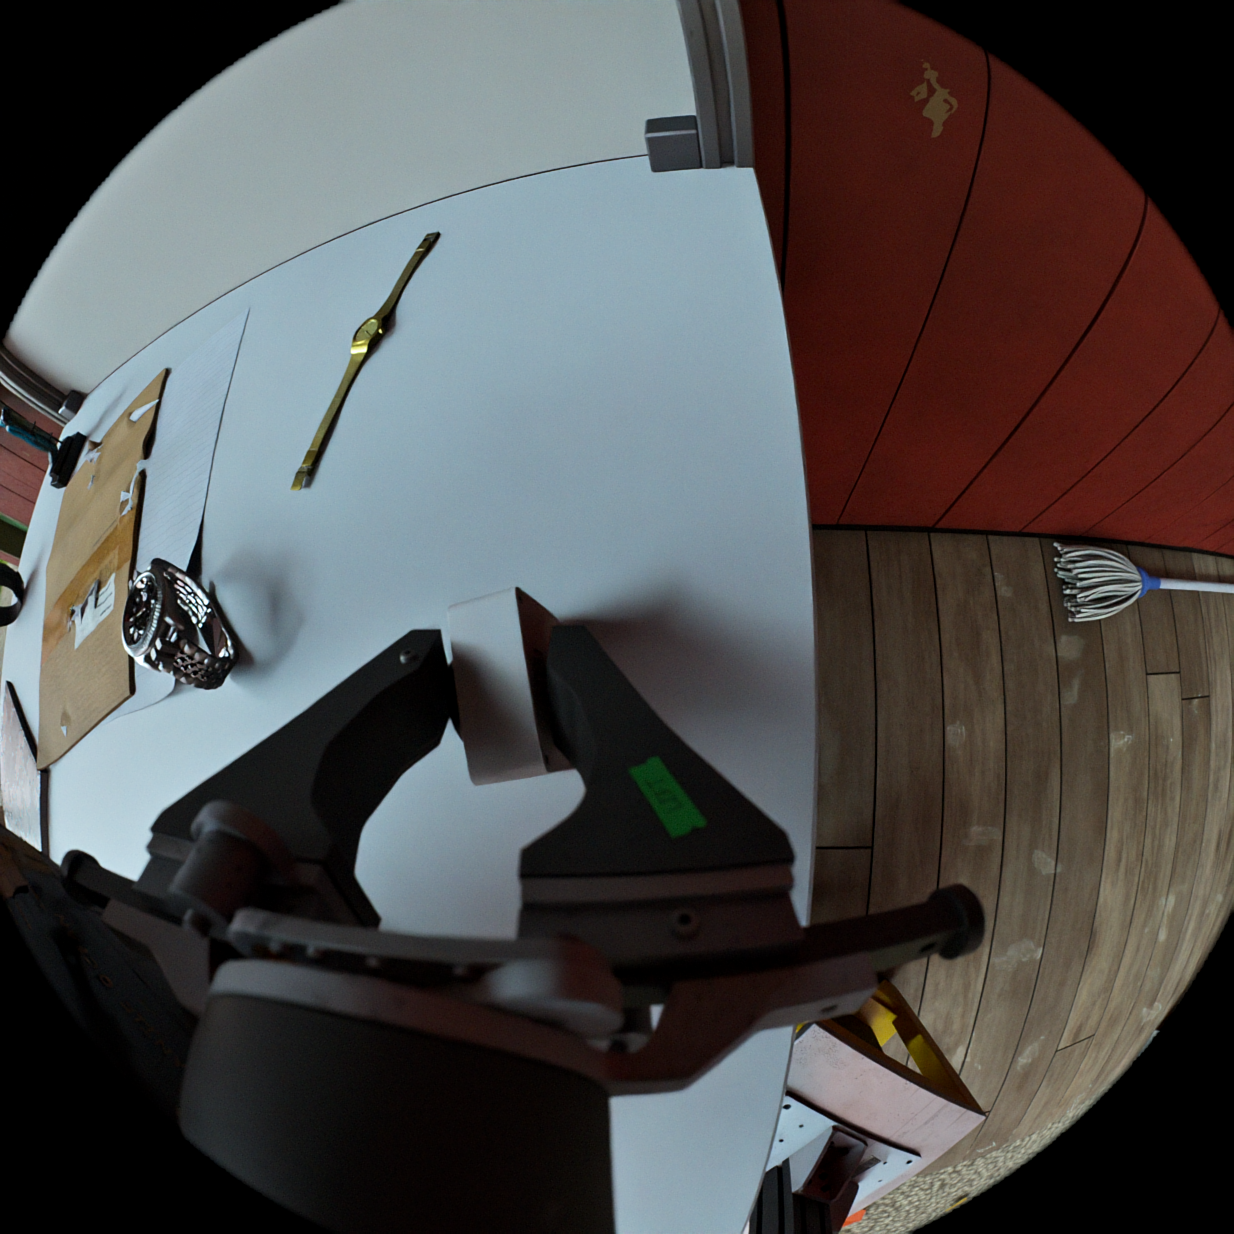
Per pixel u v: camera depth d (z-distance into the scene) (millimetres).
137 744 204
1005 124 184
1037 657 832
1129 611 795
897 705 878
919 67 168
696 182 217
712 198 211
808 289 429
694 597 162
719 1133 115
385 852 162
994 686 842
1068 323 368
